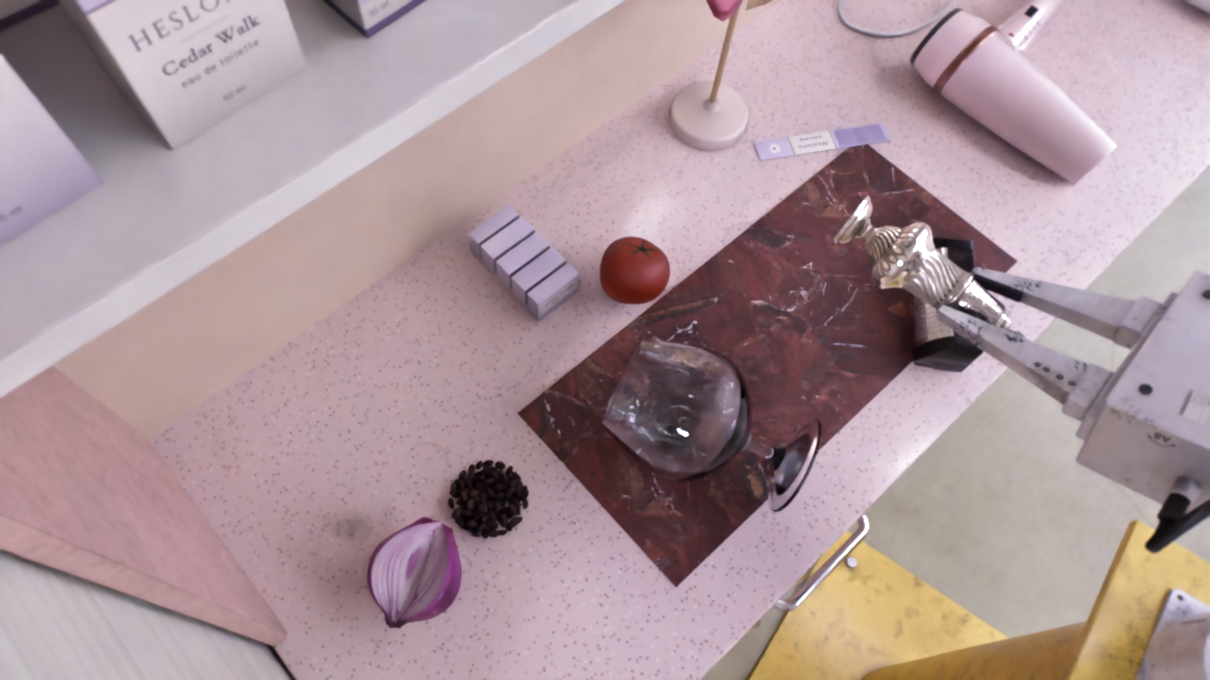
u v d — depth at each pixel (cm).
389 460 70.5
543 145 81.3
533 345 75.5
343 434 71.3
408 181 70.2
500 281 77.8
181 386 68.7
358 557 66.9
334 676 63.1
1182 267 182.1
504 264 75.1
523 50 35.8
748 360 75.2
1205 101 90.1
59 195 30.2
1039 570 153.0
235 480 69.4
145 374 64.5
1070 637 85.6
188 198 31.1
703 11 84.5
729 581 66.9
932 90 89.9
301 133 32.6
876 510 156.9
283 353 74.5
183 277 31.3
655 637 64.9
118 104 32.9
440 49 34.6
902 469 71.4
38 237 30.2
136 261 29.9
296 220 63.8
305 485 69.3
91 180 30.7
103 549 38.2
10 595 31.4
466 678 63.3
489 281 78.2
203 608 49.4
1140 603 76.9
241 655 55.4
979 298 50.8
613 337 75.8
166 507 57.1
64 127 32.4
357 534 67.7
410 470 70.1
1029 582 152.0
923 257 50.9
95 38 28.0
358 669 63.4
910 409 73.8
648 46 81.8
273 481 69.4
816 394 74.0
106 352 59.8
